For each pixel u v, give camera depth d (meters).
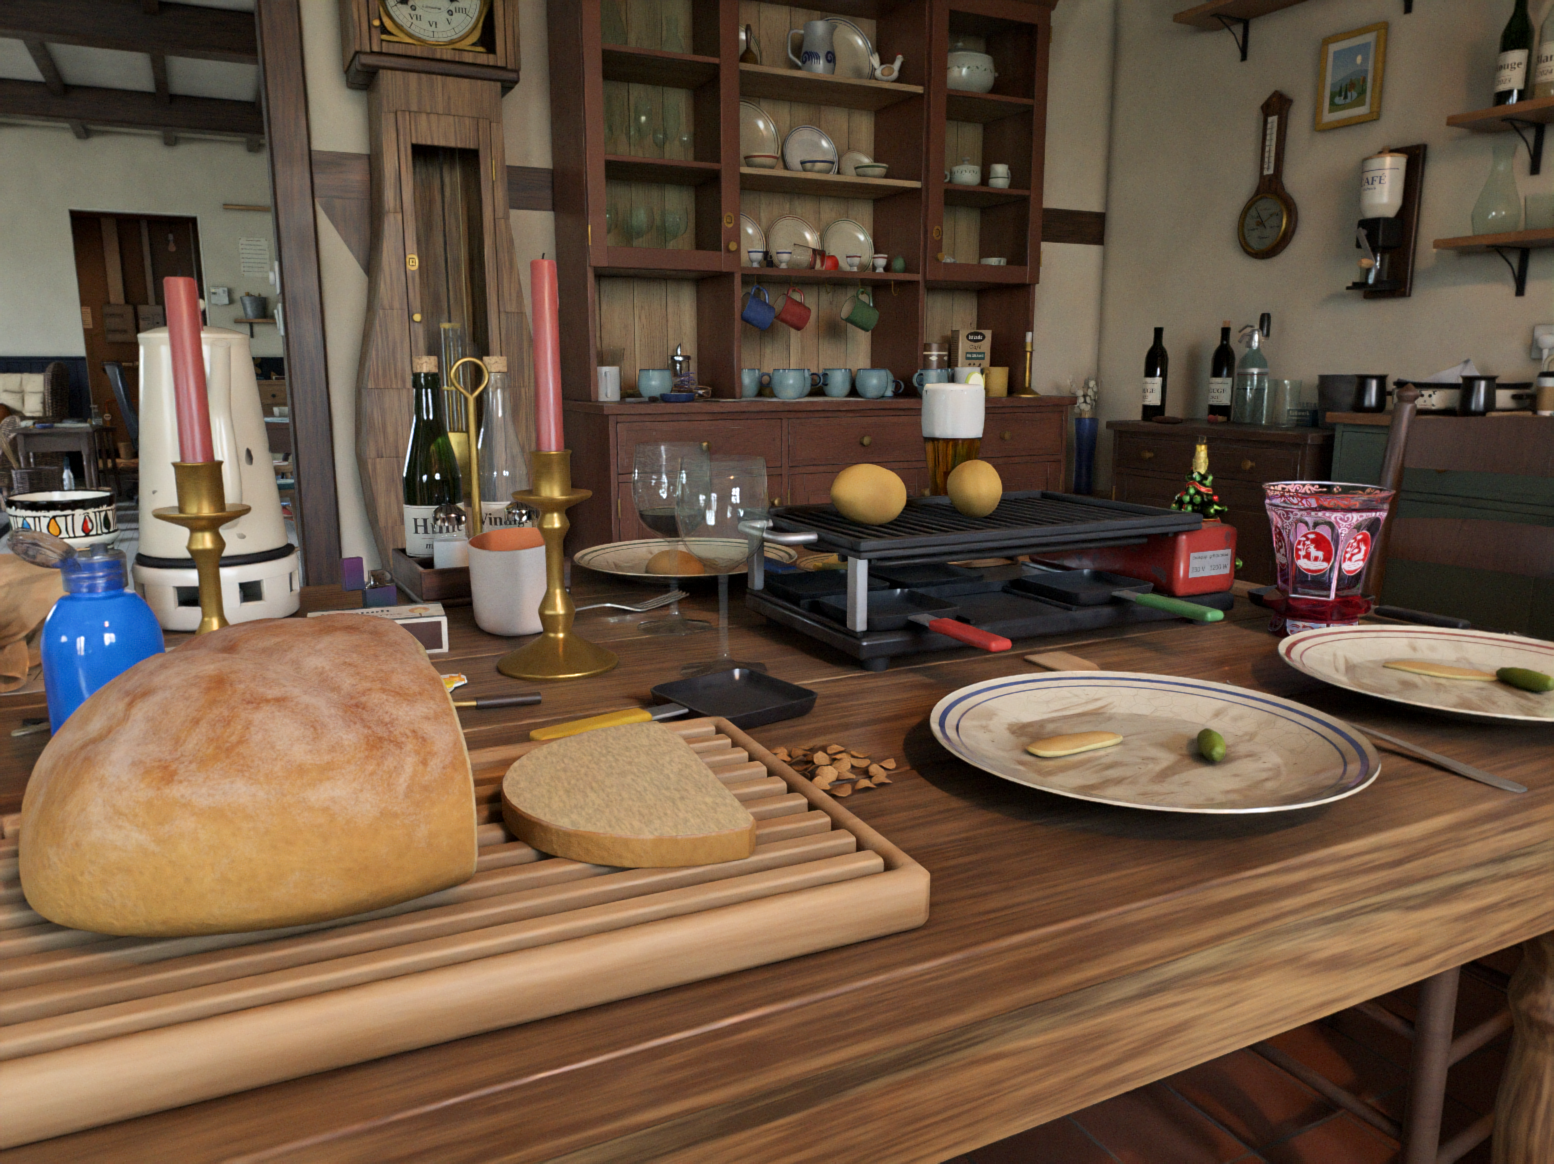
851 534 0.905
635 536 3.059
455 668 0.882
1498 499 2.605
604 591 1.180
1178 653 0.929
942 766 0.668
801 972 0.442
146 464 0.985
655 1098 0.402
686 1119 0.478
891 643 0.863
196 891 0.381
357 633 0.465
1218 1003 0.627
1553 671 0.833
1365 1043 1.660
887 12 3.544
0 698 0.803
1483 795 0.624
